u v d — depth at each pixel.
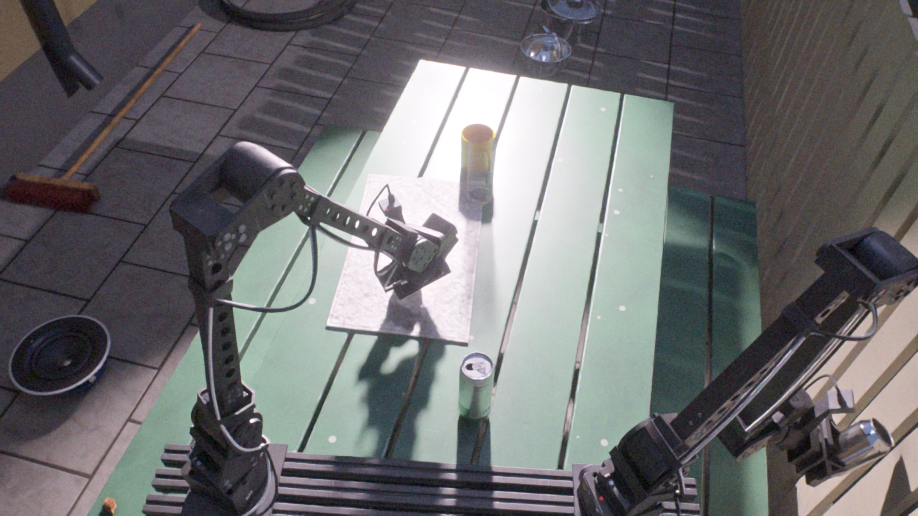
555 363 1.320
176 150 2.782
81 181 2.646
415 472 1.136
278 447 1.150
